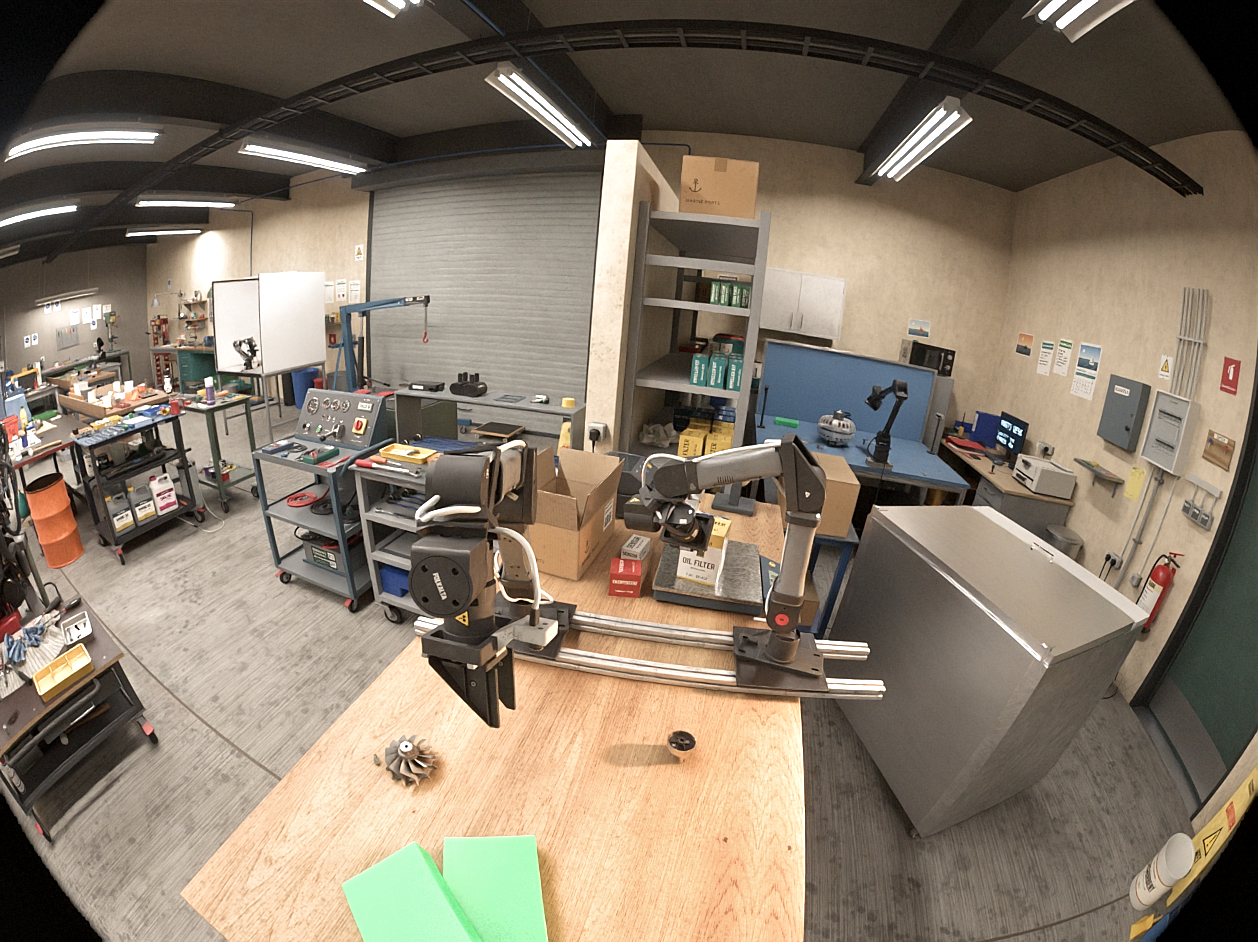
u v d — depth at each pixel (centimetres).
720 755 73.1
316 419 231.4
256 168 440.5
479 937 37.0
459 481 44.9
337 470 198.0
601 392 186.6
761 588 114.4
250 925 30.9
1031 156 255.8
